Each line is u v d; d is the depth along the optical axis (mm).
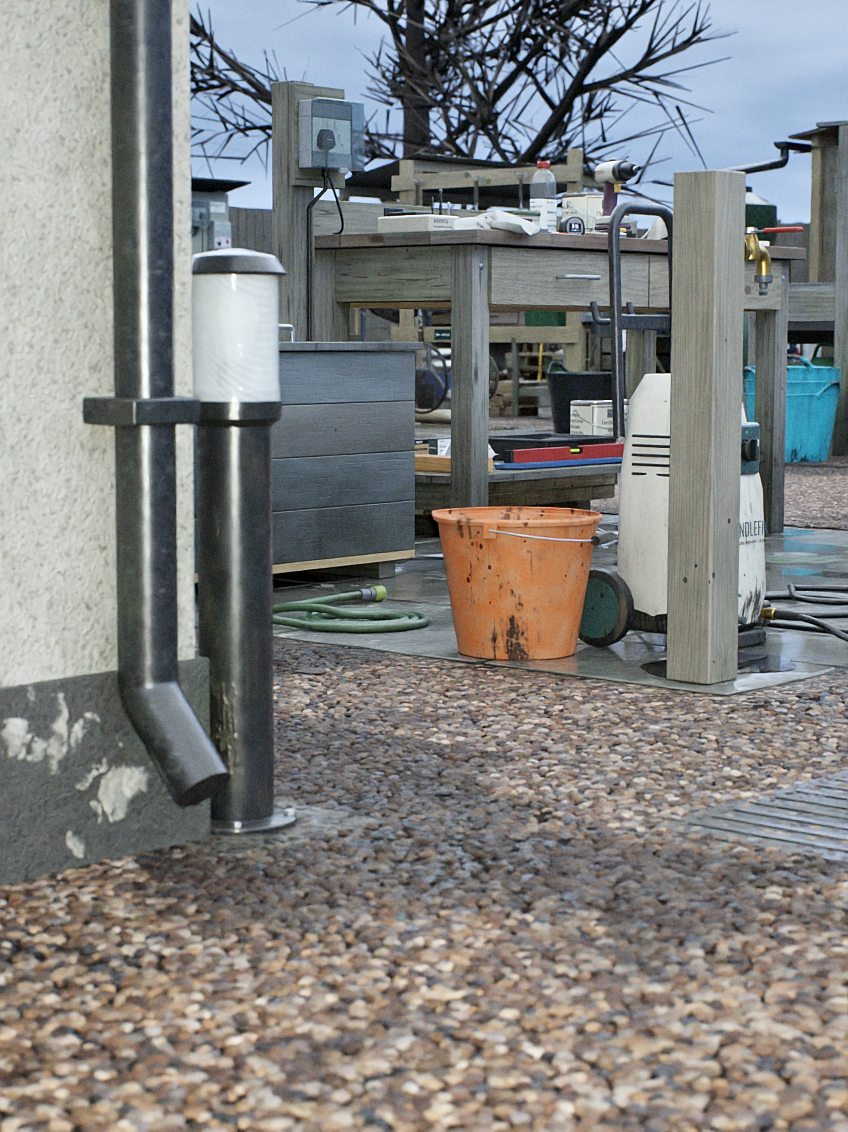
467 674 3838
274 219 5689
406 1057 1807
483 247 5479
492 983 2011
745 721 3371
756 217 15057
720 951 2111
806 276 23199
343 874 2416
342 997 1984
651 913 2256
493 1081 1750
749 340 11107
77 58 2381
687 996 1979
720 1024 1893
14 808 2373
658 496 4121
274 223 5690
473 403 5492
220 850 2521
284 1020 1899
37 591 2391
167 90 2373
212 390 2599
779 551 6042
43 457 2384
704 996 1973
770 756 3096
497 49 38476
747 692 3684
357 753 3116
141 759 2507
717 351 3676
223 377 2603
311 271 5689
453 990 1995
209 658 2620
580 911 2262
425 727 3328
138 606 2414
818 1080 1752
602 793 2842
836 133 16315
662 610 4138
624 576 4196
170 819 2548
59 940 2153
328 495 5160
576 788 2870
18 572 2369
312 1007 1939
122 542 2416
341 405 5172
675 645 3768
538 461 5921
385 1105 1689
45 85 2351
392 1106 1689
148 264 2377
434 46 35665
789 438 10259
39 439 2378
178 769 2388
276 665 3950
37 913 2250
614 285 4179
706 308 3673
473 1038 1852
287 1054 1811
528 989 1998
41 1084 1739
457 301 5491
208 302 15172
